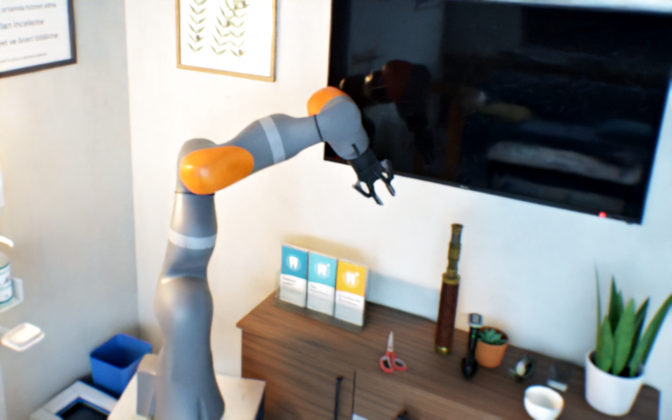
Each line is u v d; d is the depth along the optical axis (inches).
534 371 79.35
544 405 72.77
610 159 71.35
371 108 84.15
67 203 100.59
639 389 76.59
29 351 99.16
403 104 81.82
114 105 105.71
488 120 76.98
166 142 106.70
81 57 97.91
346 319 88.47
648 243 73.79
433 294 89.04
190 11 97.40
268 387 88.63
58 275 101.59
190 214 71.41
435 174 81.98
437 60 78.27
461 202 83.76
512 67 74.13
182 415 75.92
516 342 84.71
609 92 69.76
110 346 112.63
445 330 80.94
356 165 74.77
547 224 78.95
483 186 79.25
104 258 109.98
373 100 83.74
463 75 77.15
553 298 80.83
